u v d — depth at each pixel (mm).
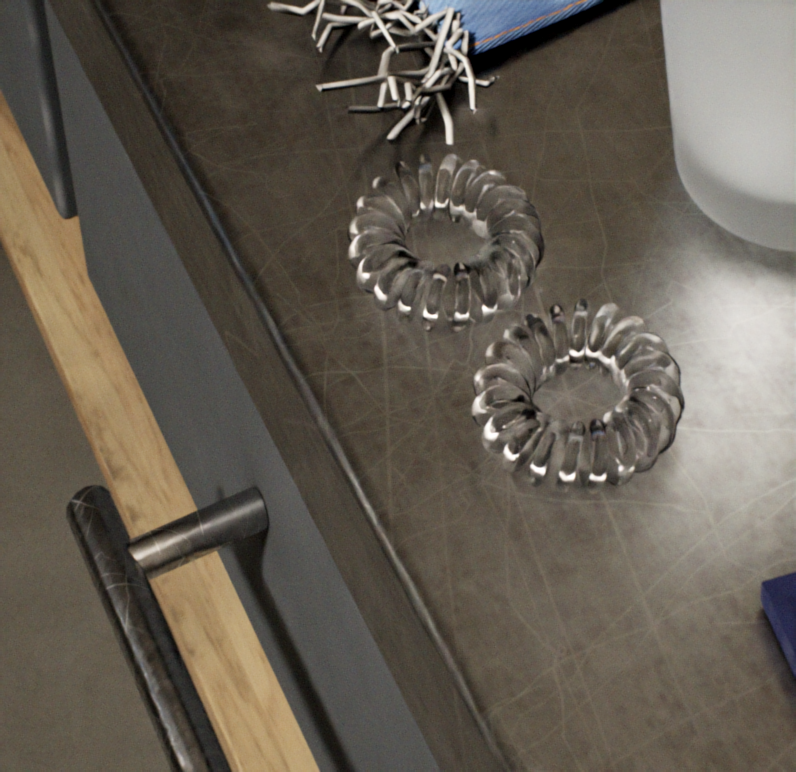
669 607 384
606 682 375
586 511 398
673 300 430
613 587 387
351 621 488
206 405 569
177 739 494
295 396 426
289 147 462
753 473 402
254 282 439
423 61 477
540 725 370
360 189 453
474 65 476
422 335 427
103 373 1412
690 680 375
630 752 366
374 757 505
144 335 622
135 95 484
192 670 1275
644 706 372
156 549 529
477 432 411
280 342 429
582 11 486
